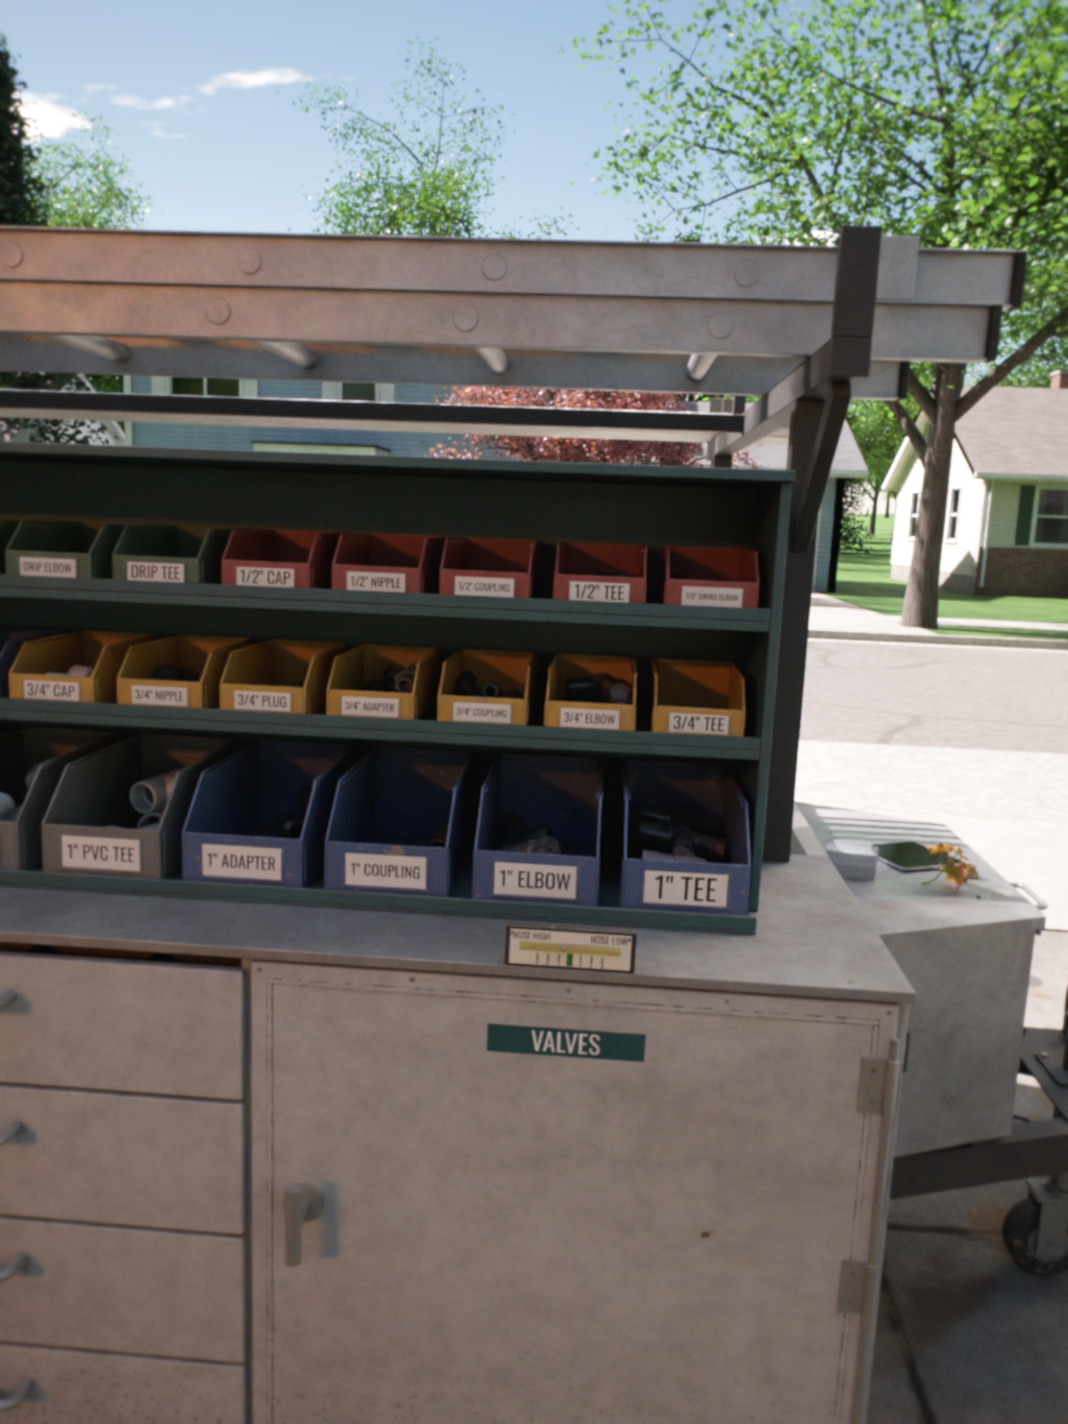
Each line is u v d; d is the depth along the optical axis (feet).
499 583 4.176
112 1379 4.054
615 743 4.184
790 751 4.824
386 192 153.279
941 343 4.298
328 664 4.633
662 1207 3.776
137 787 4.729
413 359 5.762
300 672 4.935
